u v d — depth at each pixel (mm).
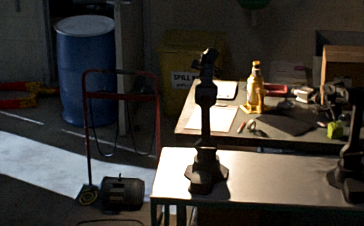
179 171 3617
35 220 4697
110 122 5882
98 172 5220
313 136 3818
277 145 3810
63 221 4444
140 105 6189
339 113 3631
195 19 6079
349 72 3989
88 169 4752
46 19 6341
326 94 3695
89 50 5565
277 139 3792
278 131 3870
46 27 6353
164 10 6089
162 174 3592
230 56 6166
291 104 4099
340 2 5830
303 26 5959
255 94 4038
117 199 4462
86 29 5626
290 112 4069
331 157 3728
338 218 4341
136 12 5877
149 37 6197
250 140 3822
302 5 5888
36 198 4926
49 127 5843
